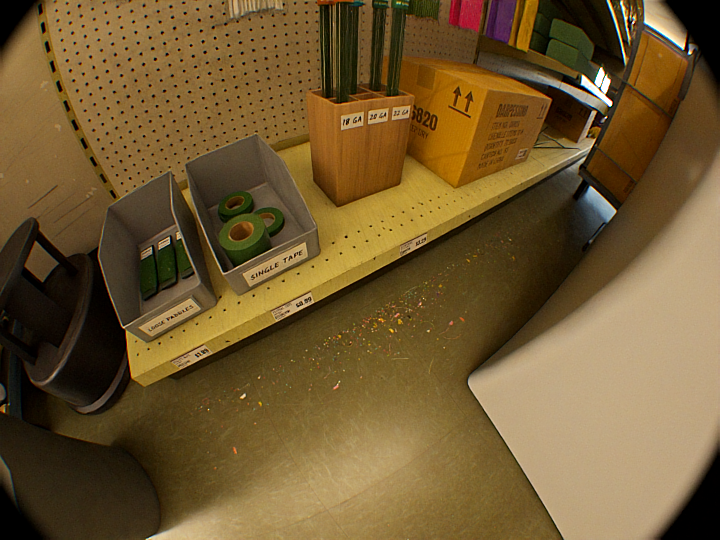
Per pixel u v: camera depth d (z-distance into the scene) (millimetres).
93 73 187
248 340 444
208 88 379
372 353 459
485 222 676
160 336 306
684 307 61
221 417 371
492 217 691
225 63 357
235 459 327
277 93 477
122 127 313
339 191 436
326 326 490
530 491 265
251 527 248
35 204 259
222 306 343
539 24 371
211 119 436
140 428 324
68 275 333
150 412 350
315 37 404
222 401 390
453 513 269
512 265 585
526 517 230
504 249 617
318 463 337
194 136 441
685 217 55
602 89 661
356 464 338
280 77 448
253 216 343
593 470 142
